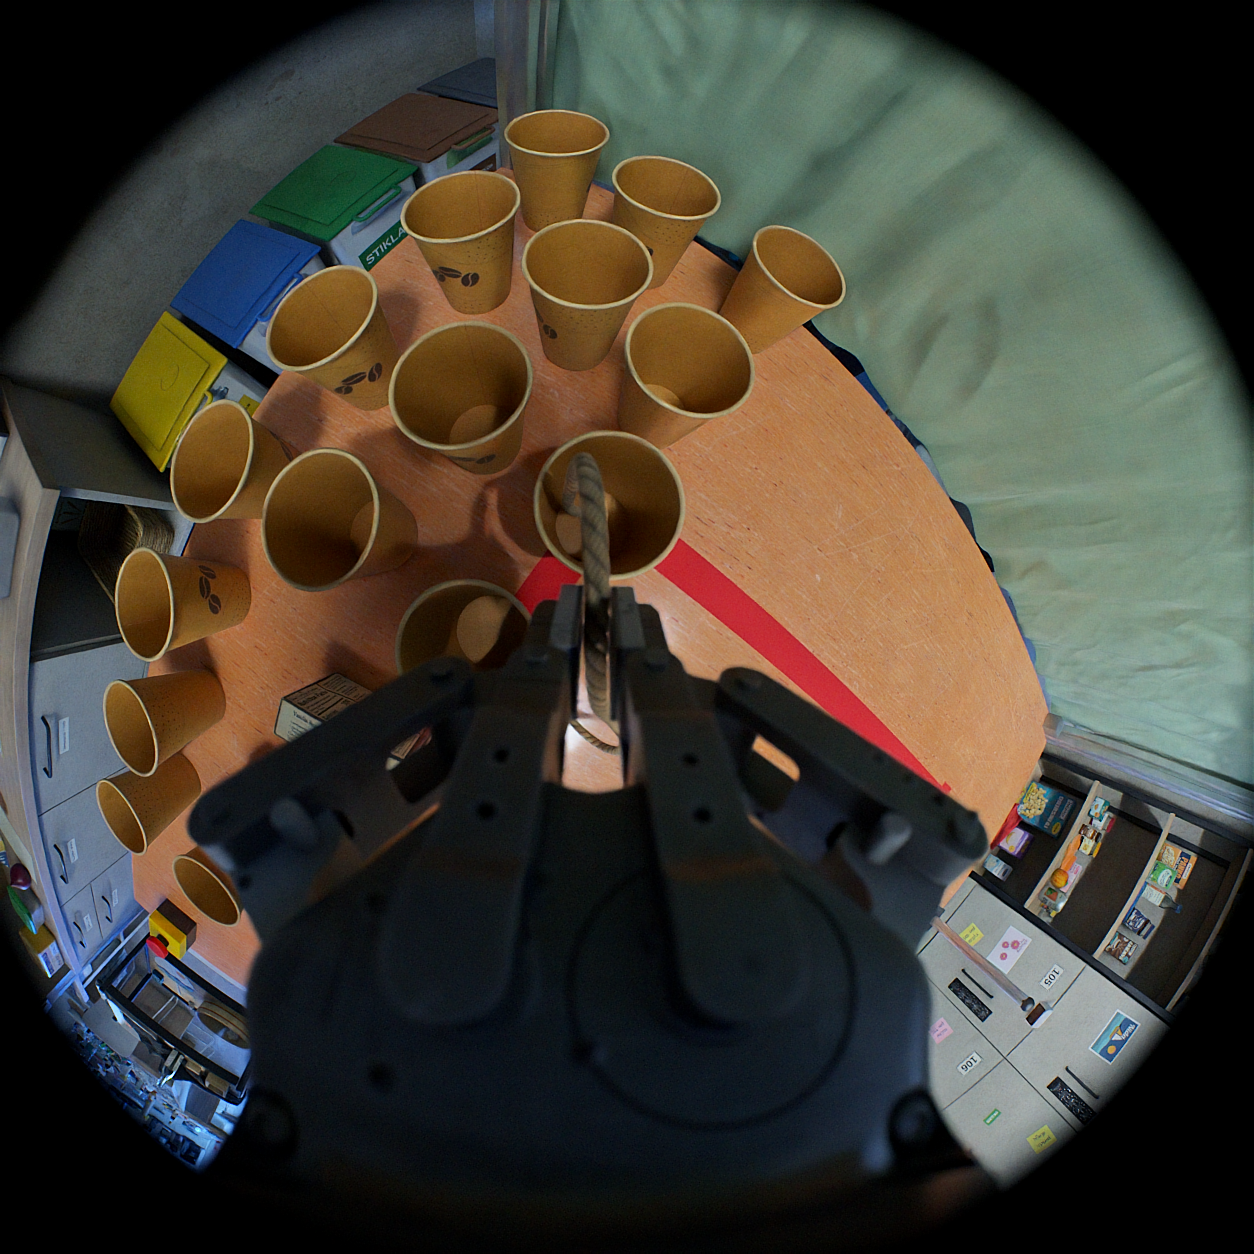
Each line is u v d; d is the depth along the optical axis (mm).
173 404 435
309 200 400
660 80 128
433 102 377
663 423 249
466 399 274
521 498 316
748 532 351
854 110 92
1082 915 634
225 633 282
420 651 242
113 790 192
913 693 417
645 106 159
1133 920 387
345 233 471
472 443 201
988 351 205
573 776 358
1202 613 128
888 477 369
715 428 332
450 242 175
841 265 244
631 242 196
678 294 306
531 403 304
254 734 301
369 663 314
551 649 81
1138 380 95
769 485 348
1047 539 297
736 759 77
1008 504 333
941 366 260
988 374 222
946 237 145
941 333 233
